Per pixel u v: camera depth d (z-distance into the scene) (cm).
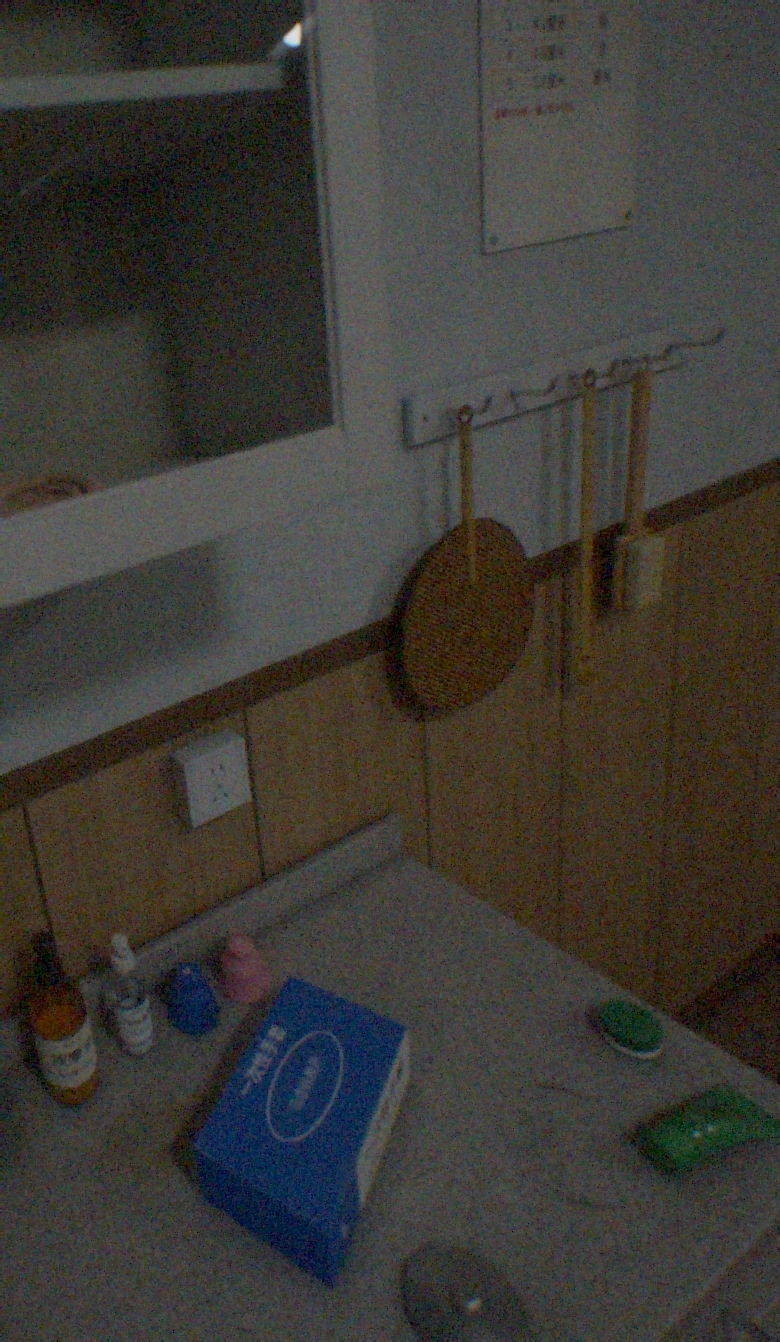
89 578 48.4
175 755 85.6
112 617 80.3
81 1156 73.4
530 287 96.7
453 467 97.0
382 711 99.5
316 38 47.9
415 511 95.7
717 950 153.4
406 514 95.2
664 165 102.8
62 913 84.3
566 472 106.4
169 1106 76.4
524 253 95.1
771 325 120.4
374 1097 67.3
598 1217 61.1
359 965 88.0
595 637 116.0
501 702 109.5
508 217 92.2
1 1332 61.4
